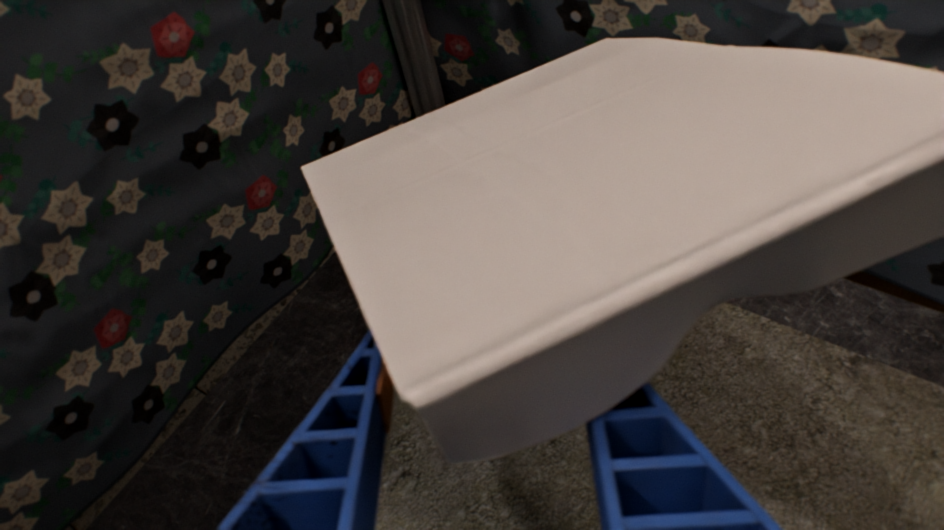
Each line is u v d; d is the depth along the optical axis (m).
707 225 0.163
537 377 0.147
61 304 0.437
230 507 0.495
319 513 0.169
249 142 0.502
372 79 0.589
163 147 0.458
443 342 0.156
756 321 0.512
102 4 0.394
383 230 0.214
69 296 0.440
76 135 0.414
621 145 0.211
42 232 0.413
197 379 0.557
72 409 0.467
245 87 0.484
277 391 0.544
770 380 0.485
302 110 0.541
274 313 1.523
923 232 0.179
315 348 0.561
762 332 0.506
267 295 0.581
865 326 0.499
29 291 0.417
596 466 0.168
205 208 0.501
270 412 0.534
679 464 0.159
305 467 0.182
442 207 0.215
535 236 0.180
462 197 0.216
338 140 0.588
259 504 0.167
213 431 0.532
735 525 0.146
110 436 0.499
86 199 0.431
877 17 0.385
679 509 0.167
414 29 0.567
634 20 0.476
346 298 0.585
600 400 0.165
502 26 0.552
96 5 0.392
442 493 0.475
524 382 0.146
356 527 0.159
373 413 0.185
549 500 0.461
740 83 0.222
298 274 0.593
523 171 0.218
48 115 0.397
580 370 0.153
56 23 0.383
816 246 0.163
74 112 0.408
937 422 0.452
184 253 0.506
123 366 0.491
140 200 0.463
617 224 0.174
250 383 0.552
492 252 0.180
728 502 0.155
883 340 0.491
